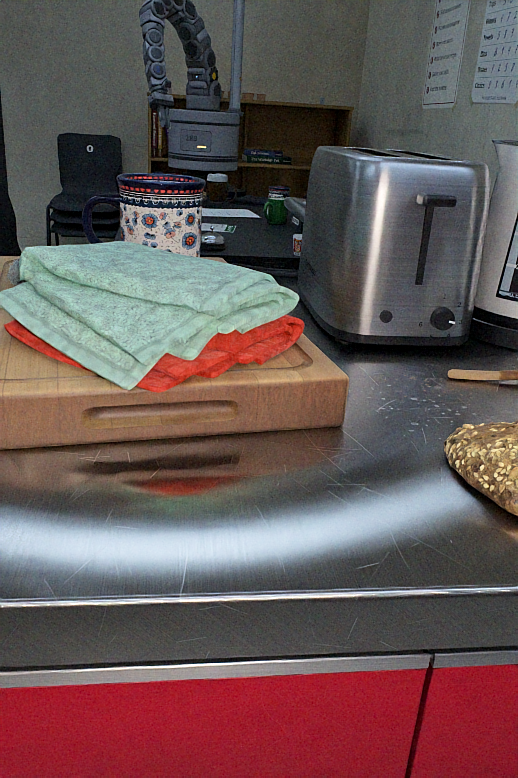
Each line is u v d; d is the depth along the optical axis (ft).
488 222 2.523
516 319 2.436
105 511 1.318
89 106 13.555
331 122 14.166
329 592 1.139
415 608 1.163
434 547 1.275
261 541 1.258
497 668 1.344
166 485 1.422
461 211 2.198
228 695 1.285
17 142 13.649
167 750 1.322
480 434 1.519
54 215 12.662
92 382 1.550
